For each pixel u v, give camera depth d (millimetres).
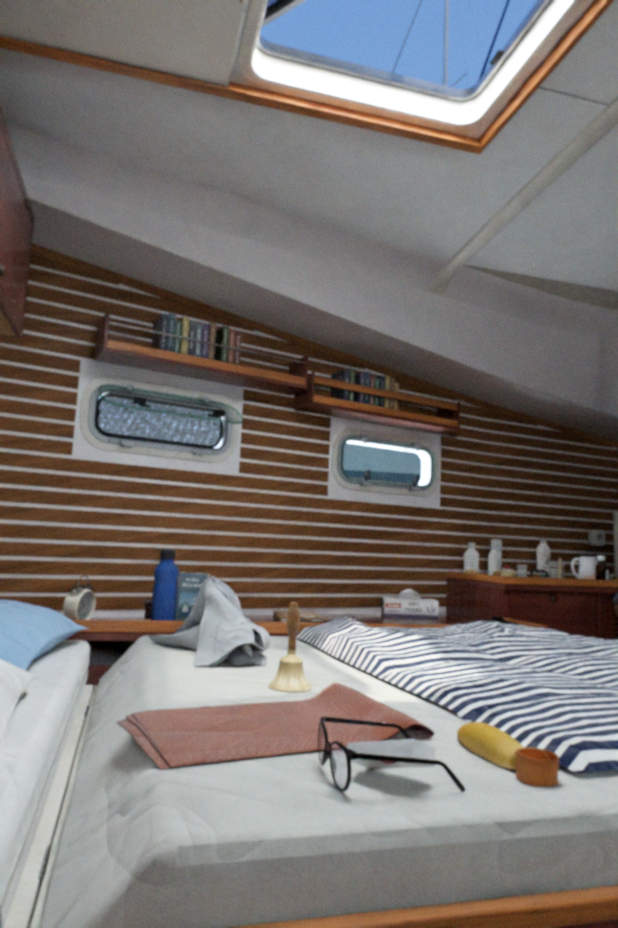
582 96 1574
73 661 1462
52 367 2215
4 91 1625
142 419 2385
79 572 2201
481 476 3204
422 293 2542
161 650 1593
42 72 1559
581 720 928
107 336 2180
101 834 717
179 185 1994
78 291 2283
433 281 2516
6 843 619
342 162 1860
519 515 3283
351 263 2374
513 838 657
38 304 2210
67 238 2136
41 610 1530
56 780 1085
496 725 964
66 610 1912
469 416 3199
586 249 2295
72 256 2269
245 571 2512
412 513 2957
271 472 2608
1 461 2109
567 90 1557
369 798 694
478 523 3166
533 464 3350
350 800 686
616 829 690
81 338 2273
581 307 2760
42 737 913
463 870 640
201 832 596
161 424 2420
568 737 851
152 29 1390
